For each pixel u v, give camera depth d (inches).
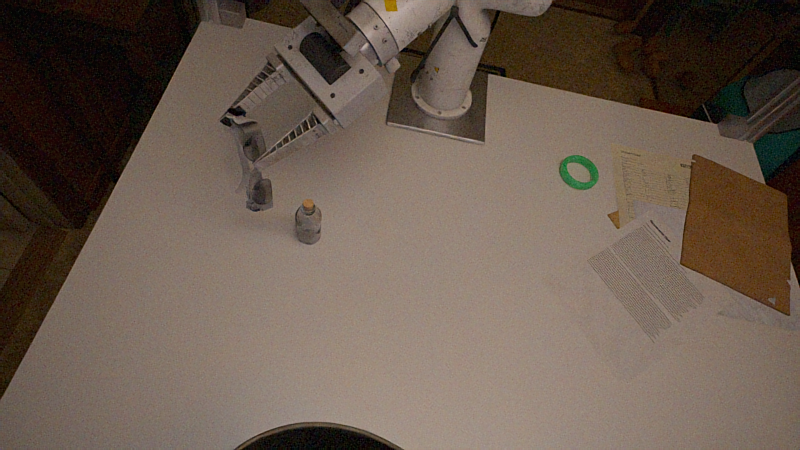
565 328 30.27
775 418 29.91
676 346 31.09
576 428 27.35
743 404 29.97
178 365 25.18
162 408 24.10
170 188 30.02
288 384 25.69
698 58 101.80
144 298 26.51
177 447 23.41
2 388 50.58
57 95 48.27
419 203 32.87
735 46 106.38
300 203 31.18
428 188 33.62
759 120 40.00
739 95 52.25
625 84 93.40
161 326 25.96
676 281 33.32
